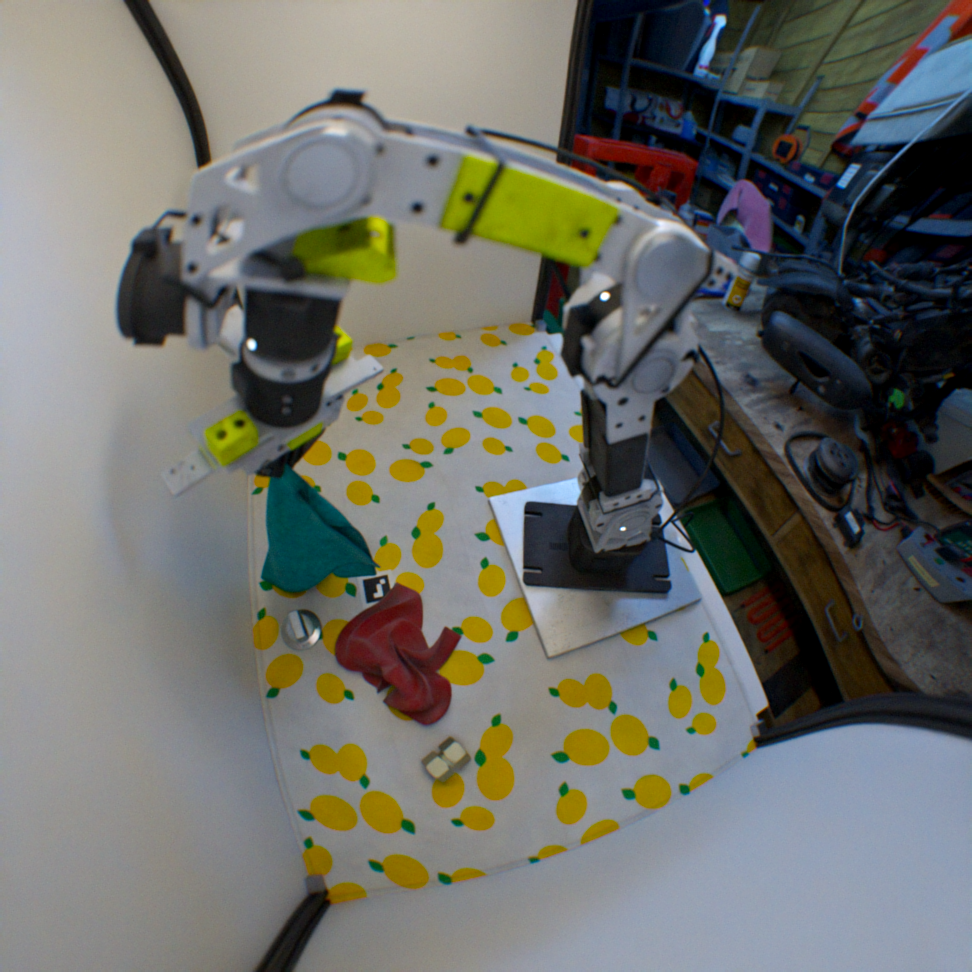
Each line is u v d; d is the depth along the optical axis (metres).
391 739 0.464
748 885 0.174
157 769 0.201
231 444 0.253
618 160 1.424
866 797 0.201
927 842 0.173
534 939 0.193
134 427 0.318
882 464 0.883
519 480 0.696
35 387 0.171
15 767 0.133
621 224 0.203
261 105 0.432
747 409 0.939
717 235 1.421
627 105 2.353
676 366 0.284
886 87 1.817
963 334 0.638
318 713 0.474
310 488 0.407
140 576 0.285
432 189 0.175
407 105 0.519
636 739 0.472
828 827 0.190
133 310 0.178
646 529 0.504
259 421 0.288
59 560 0.176
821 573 0.803
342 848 0.371
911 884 0.159
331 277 0.207
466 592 0.582
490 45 0.447
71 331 0.207
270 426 0.290
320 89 0.447
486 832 0.401
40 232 0.184
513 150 0.211
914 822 0.182
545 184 0.176
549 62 0.487
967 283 0.705
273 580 0.561
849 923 0.150
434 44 0.430
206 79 0.381
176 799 0.206
